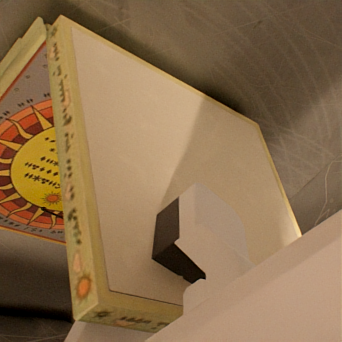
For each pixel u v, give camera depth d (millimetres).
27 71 175
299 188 267
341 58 208
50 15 167
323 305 69
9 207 222
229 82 204
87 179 127
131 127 153
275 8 184
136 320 118
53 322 299
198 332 84
